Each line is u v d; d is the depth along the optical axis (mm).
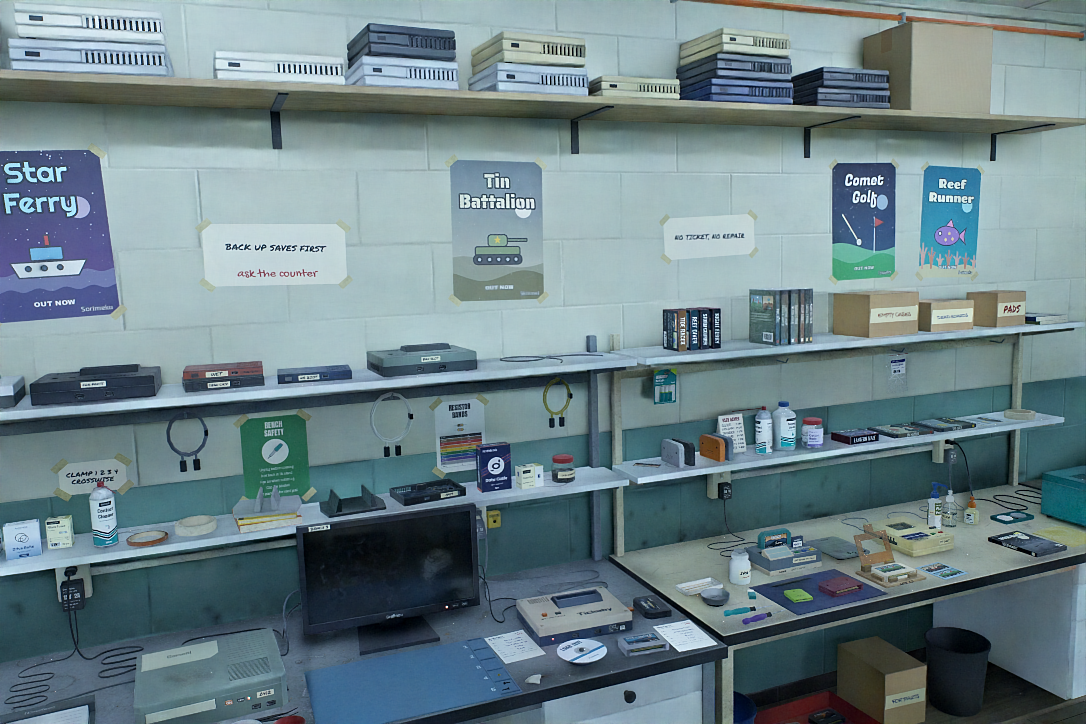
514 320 2514
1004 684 3084
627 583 2478
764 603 2309
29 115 2001
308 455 2330
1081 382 3472
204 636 2200
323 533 2076
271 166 2214
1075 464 3512
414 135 2345
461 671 1977
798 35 2779
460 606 2215
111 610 2185
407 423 2382
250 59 1943
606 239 2600
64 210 2047
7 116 1985
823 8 2778
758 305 2660
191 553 2228
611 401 2648
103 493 2005
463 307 2451
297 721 1771
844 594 2341
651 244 2658
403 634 2159
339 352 2332
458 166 2399
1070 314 3404
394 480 2429
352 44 2160
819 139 2855
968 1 3000
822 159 2868
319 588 2087
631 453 2713
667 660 2006
